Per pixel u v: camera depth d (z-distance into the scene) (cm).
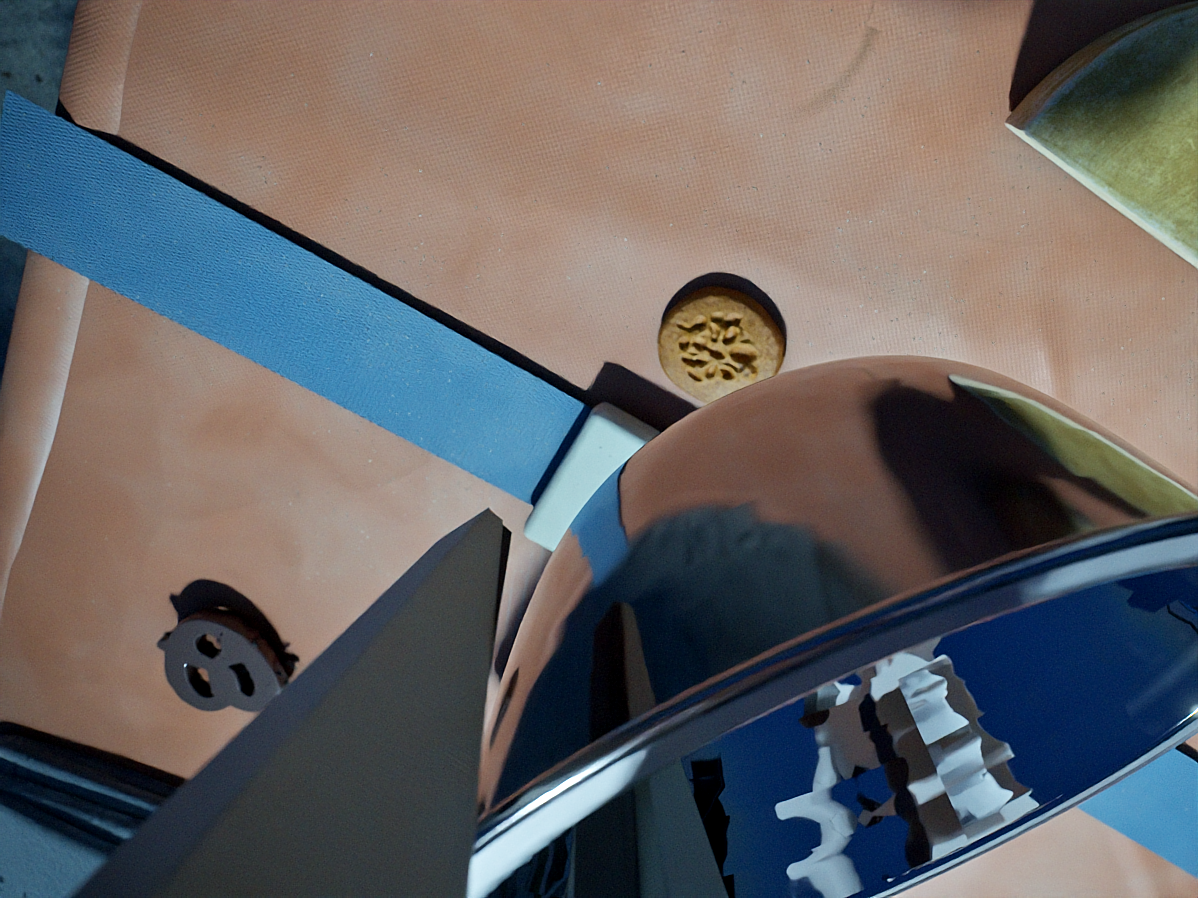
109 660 30.3
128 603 28.9
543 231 22.1
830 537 6.3
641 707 5.8
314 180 21.7
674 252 22.2
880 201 21.2
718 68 20.0
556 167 21.3
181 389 25.0
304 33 20.1
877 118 20.3
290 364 24.1
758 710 5.3
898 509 6.5
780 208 21.4
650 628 6.3
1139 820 29.5
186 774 33.2
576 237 22.2
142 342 24.3
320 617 28.9
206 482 26.5
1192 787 28.6
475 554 6.6
